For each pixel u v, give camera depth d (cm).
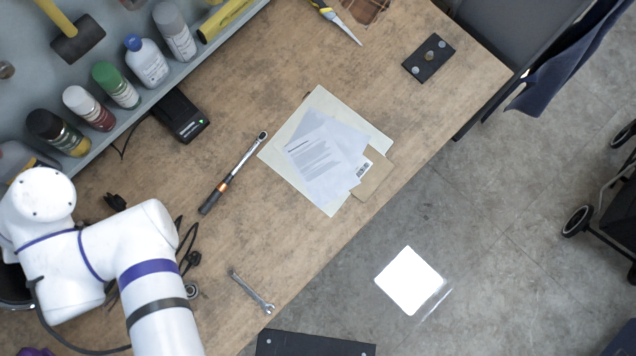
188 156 155.9
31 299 129.4
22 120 118.9
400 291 231.0
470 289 230.8
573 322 227.5
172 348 75.4
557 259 233.2
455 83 159.8
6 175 116.3
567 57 158.0
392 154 155.3
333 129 156.7
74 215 152.5
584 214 222.6
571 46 151.3
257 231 151.0
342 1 165.9
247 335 144.9
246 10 142.8
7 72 98.9
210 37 139.7
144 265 83.1
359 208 152.0
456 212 238.1
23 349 126.3
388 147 155.7
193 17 140.0
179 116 152.7
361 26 164.1
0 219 89.4
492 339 226.3
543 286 230.8
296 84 160.3
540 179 240.8
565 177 240.9
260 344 225.7
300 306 230.1
